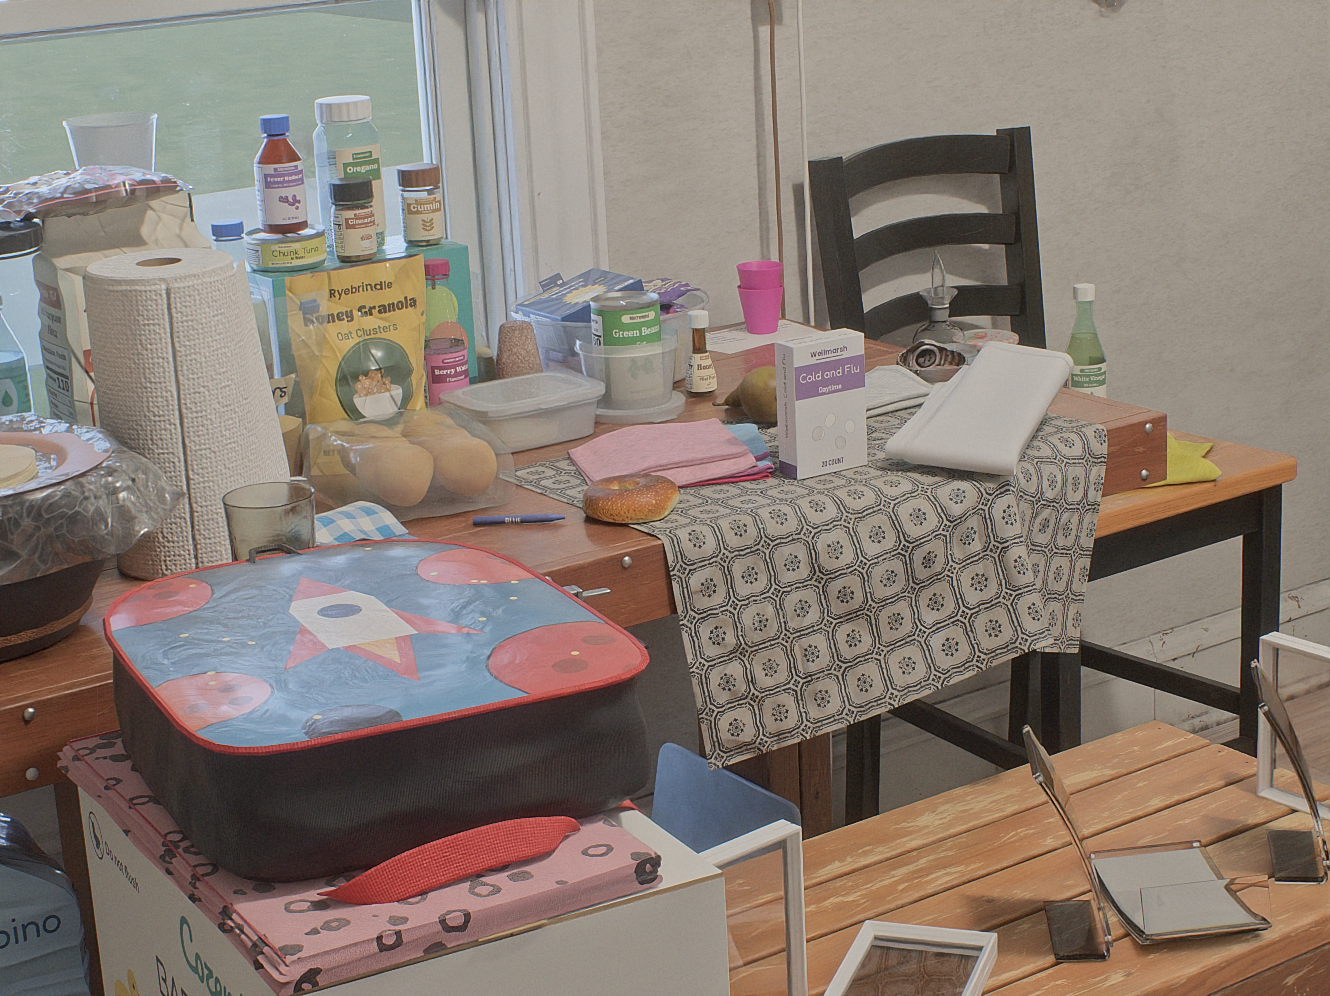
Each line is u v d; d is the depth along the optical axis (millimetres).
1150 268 3638
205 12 2778
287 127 2615
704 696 2333
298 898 1583
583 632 1733
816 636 2381
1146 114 3569
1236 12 3630
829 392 2440
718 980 1658
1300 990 2198
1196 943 2152
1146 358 3672
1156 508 2979
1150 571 3772
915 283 3388
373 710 1607
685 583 2298
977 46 3364
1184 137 3622
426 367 2670
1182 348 3711
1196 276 3696
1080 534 2560
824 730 2397
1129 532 2998
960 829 2407
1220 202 3692
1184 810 2421
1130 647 3768
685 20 3087
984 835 2389
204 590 1873
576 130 3008
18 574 1999
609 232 3089
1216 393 3773
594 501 2338
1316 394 3904
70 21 2692
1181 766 2525
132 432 2204
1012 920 2222
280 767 1568
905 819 2435
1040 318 3391
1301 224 3803
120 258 2250
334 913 1557
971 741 3159
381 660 1698
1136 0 3512
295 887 1600
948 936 2148
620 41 3040
